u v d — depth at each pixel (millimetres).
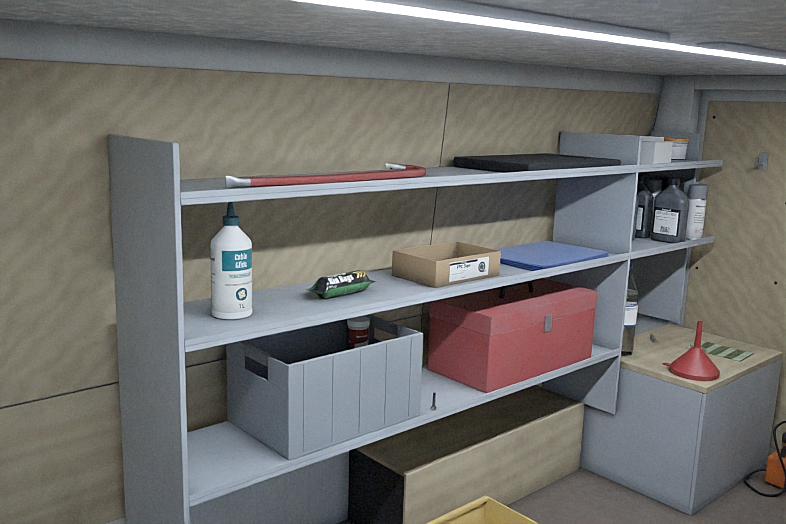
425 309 2382
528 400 2637
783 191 2695
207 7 1105
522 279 2082
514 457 2411
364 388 1792
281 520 2149
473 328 2109
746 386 2510
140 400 1593
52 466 1680
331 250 2059
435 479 2171
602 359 2432
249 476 1583
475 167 2162
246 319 1617
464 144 2288
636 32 1203
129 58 1561
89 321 1660
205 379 1900
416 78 2092
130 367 1613
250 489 2058
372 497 2216
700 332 2400
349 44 1768
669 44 1496
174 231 1379
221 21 1309
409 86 2079
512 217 2542
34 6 1163
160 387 1507
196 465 1643
